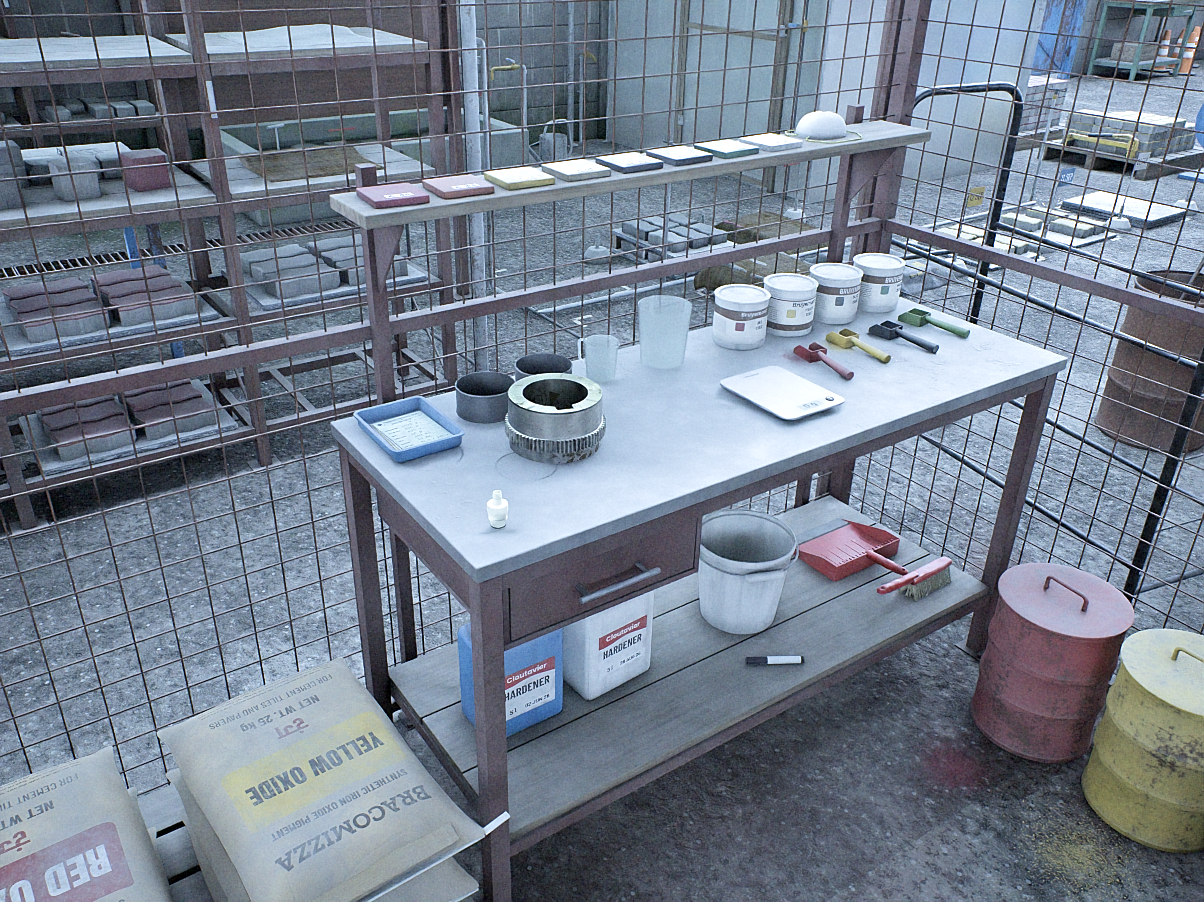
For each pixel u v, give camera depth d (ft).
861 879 6.888
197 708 8.219
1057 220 20.665
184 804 6.154
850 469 9.827
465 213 5.921
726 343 7.733
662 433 6.482
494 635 5.438
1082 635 7.280
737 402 6.910
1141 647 7.191
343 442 6.418
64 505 10.906
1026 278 18.217
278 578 9.796
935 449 12.385
